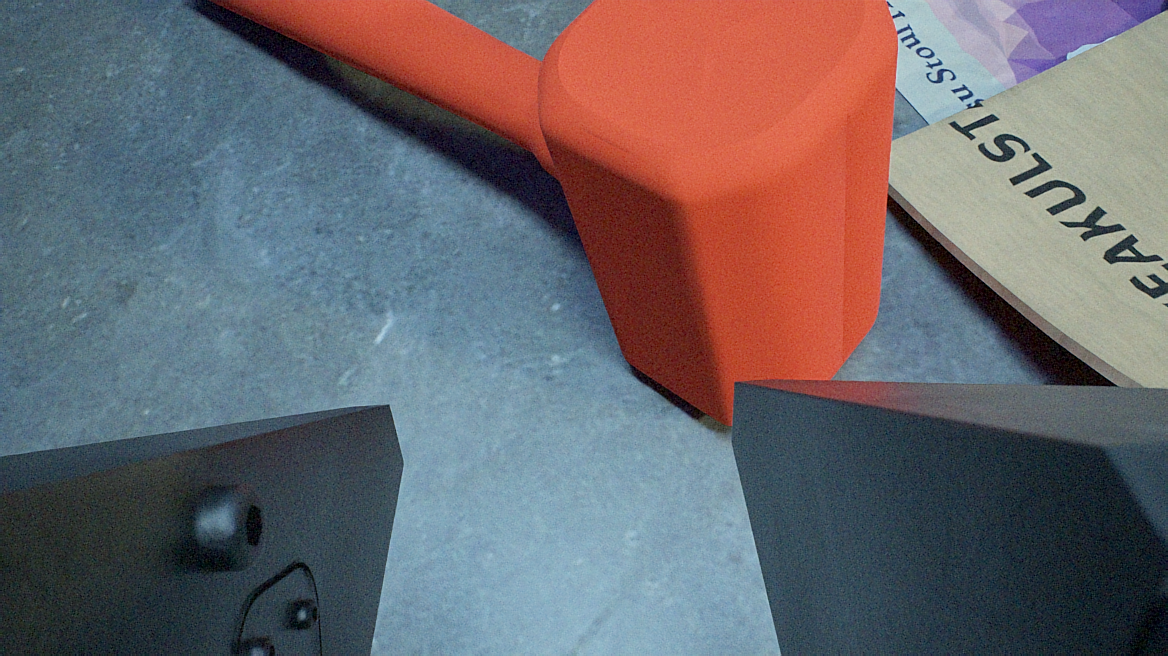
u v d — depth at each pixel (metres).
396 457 0.125
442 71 0.251
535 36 0.318
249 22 0.335
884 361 0.252
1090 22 0.296
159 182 0.306
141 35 0.337
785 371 0.214
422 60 0.254
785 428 0.091
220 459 0.067
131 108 0.322
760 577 0.230
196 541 0.062
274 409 0.264
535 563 0.237
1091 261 0.243
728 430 0.248
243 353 0.273
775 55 0.168
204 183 0.304
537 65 0.242
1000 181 0.262
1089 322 0.227
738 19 0.175
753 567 0.231
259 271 0.286
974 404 0.058
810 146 0.161
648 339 0.226
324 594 0.090
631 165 0.167
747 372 0.212
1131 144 0.267
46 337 0.283
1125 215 0.253
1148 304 0.232
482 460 0.251
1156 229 0.250
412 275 0.280
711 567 0.232
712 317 0.193
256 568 0.073
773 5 0.175
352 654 0.098
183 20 0.339
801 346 0.208
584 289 0.272
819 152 0.164
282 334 0.275
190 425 0.265
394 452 0.124
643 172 0.165
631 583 0.233
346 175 0.299
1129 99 0.276
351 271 0.283
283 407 0.264
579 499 0.244
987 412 0.051
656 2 0.183
